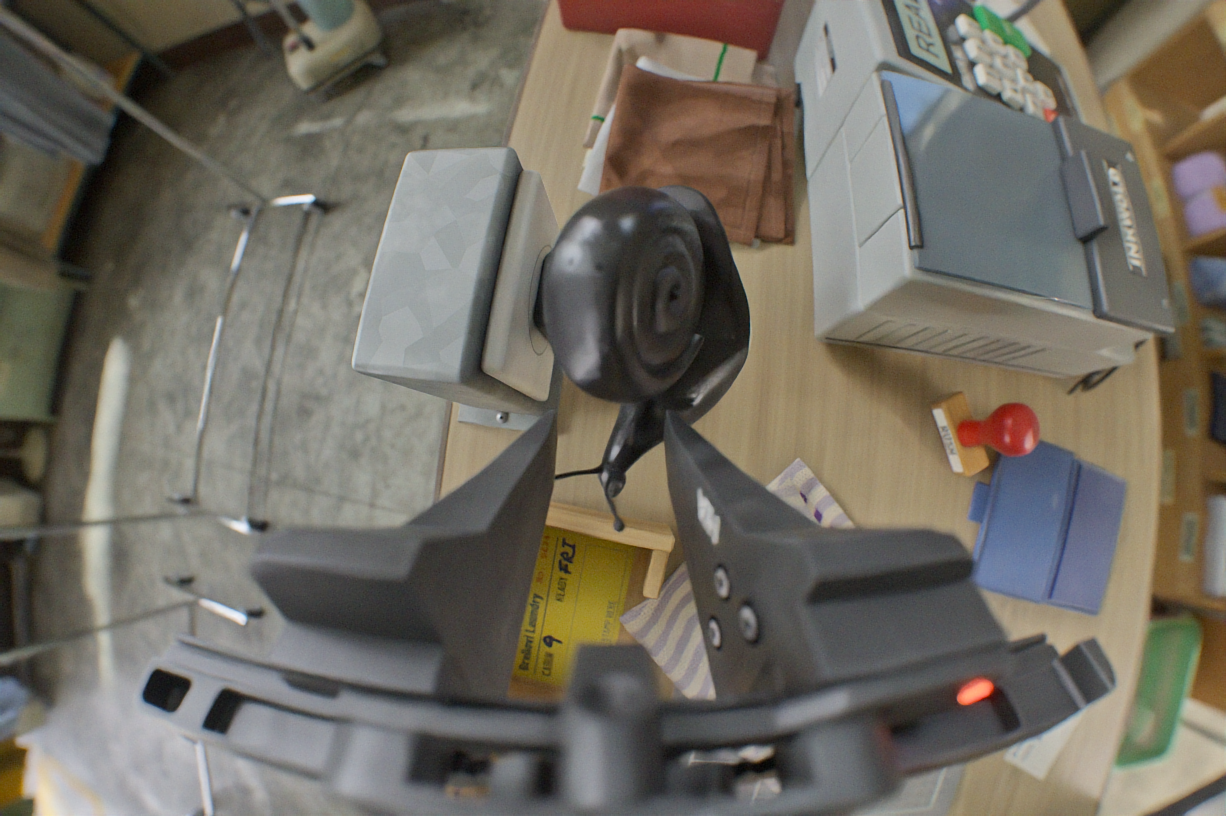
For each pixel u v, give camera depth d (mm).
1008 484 236
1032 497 231
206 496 1263
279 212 1365
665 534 219
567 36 303
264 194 1385
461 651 63
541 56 302
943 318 183
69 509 1329
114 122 1615
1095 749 205
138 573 1259
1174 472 706
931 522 243
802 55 258
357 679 50
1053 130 150
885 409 254
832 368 259
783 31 291
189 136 1495
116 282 1434
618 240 87
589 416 267
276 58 1497
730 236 267
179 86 1569
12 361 1123
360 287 1293
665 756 51
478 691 69
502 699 57
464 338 144
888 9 162
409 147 1344
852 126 192
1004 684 51
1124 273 133
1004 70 166
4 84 371
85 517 1314
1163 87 735
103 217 1508
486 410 267
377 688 51
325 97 1387
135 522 884
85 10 1004
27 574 1324
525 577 98
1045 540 224
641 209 90
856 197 195
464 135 1331
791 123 263
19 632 1117
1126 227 135
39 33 1061
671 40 274
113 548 1282
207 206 1415
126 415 1341
